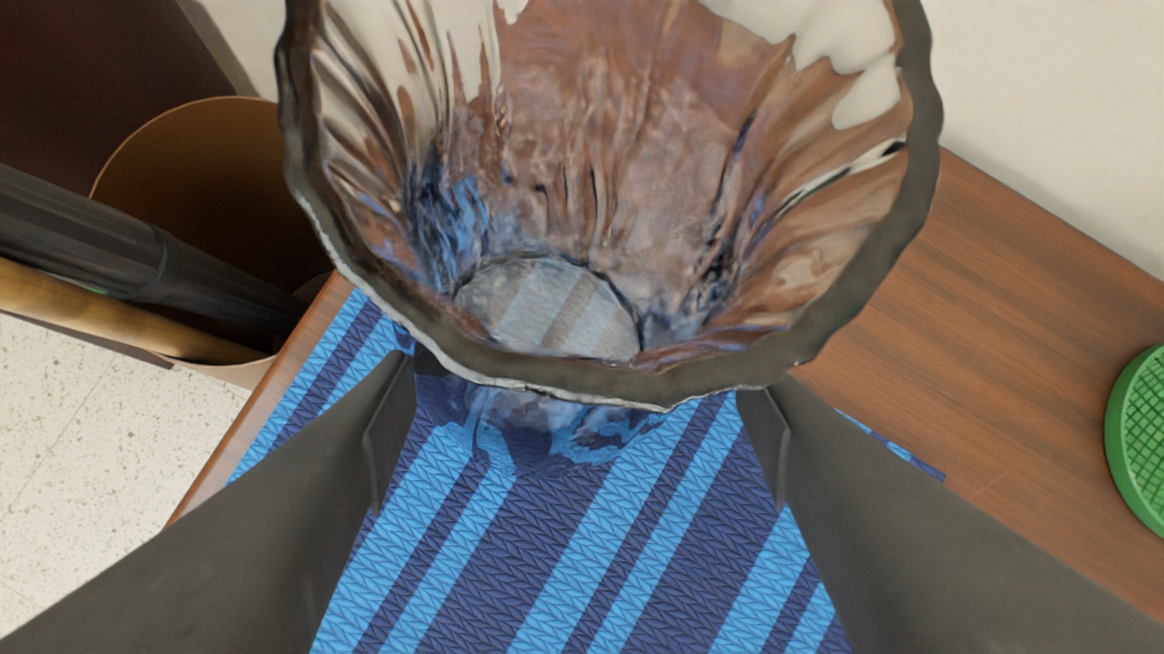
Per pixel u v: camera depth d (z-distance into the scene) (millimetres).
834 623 272
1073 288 306
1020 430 294
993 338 300
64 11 542
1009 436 294
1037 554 84
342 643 257
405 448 270
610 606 267
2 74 523
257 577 83
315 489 100
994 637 72
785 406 122
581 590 267
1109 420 294
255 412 271
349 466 109
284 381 274
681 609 268
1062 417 297
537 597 265
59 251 389
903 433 290
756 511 276
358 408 122
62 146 612
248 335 905
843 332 295
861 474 100
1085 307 306
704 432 280
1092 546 289
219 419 993
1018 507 289
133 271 444
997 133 314
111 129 654
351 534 108
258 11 628
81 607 77
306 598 89
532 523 269
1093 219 328
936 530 88
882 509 93
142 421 984
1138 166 289
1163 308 309
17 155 574
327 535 98
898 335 297
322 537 96
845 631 92
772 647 269
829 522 98
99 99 622
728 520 275
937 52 294
